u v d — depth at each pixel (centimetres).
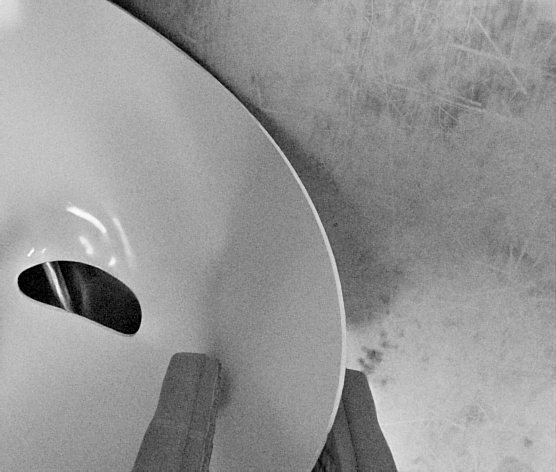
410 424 14.5
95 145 14.5
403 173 12.7
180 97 13.1
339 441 9.2
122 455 15.1
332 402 9.6
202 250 13.4
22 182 14.7
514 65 11.4
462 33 11.5
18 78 13.6
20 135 14.3
